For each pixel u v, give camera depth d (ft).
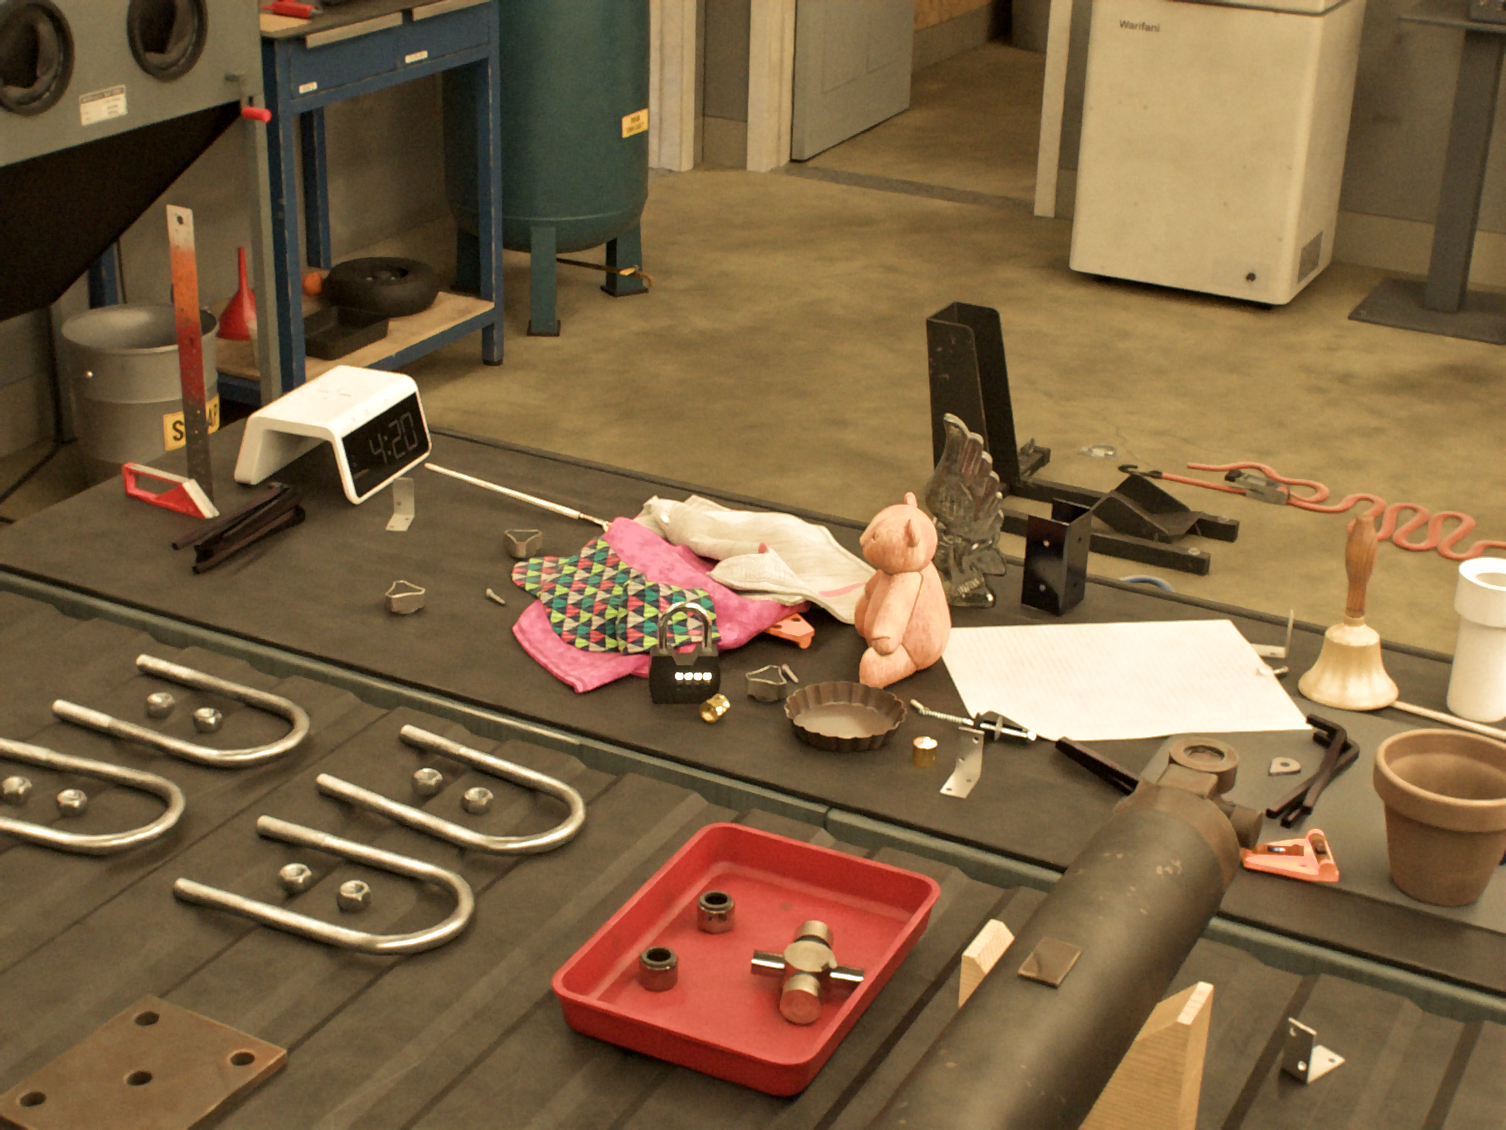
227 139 17.052
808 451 16.204
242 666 6.373
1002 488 15.399
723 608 6.530
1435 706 6.340
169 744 5.864
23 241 13.104
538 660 6.432
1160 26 18.922
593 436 16.360
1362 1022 4.950
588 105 17.790
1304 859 5.508
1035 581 6.813
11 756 5.826
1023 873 5.543
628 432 16.453
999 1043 3.911
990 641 6.639
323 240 18.086
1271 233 19.096
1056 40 21.475
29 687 6.213
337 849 5.430
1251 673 6.481
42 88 12.479
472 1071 4.705
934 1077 3.835
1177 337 18.829
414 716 6.121
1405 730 6.184
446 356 17.882
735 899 5.315
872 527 6.305
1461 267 19.329
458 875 5.317
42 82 12.484
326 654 6.448
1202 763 4.841
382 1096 4.657
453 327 17.038
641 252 19.413
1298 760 6.012
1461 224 19.203
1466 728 6.217
